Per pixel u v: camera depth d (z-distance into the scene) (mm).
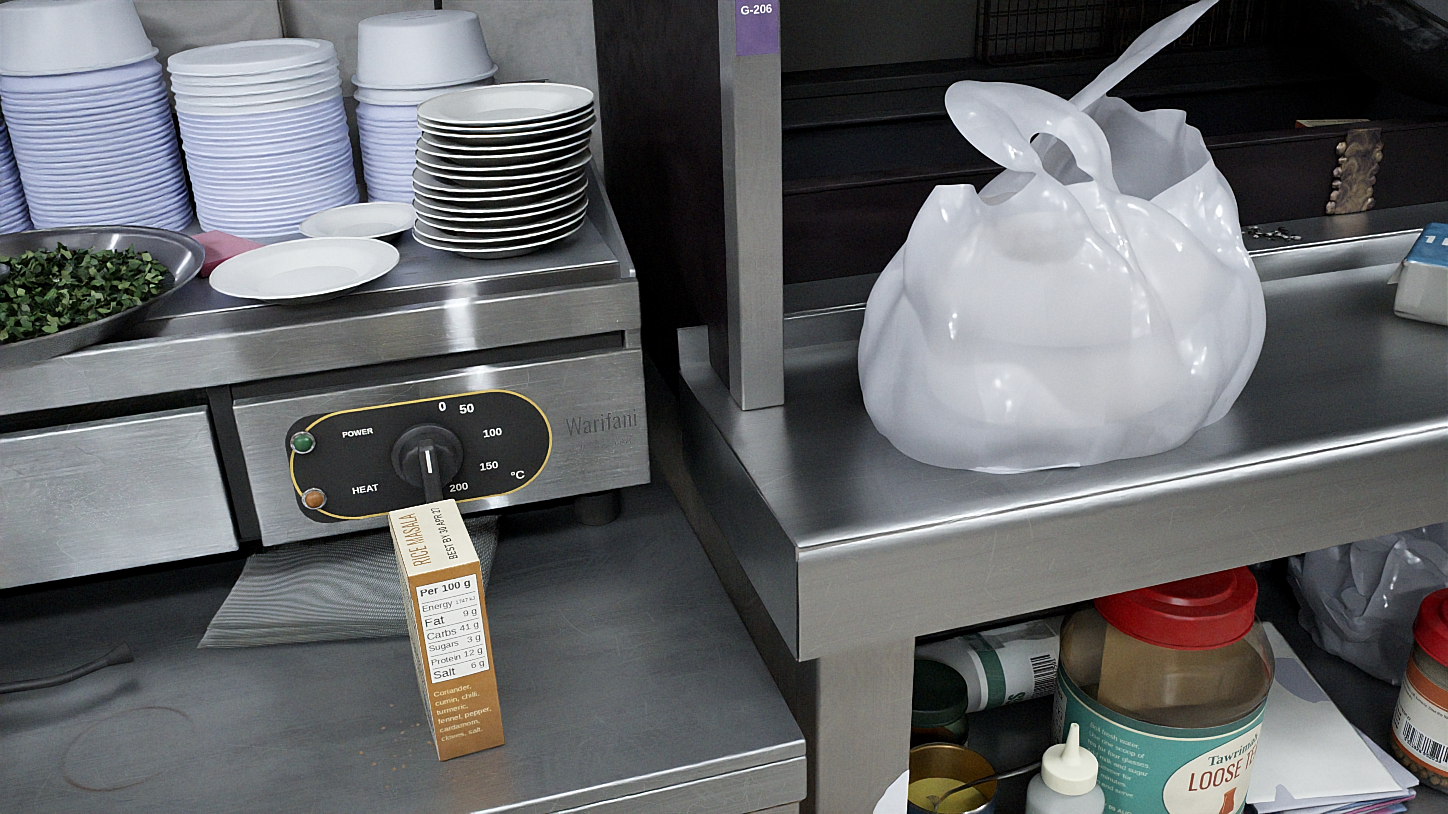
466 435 828
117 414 953
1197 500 730
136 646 797
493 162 828
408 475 801
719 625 802
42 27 856
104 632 813
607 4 1047
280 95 898
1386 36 1038
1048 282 675
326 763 692
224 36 1011
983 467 730
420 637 653
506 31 1112
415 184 870
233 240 895
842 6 1173
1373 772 1125
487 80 979
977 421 704
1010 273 673
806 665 759
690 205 870
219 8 1001
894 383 728
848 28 1184
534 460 850
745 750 693
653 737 705
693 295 901
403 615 808
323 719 727
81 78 872
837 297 920
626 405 854
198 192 940
